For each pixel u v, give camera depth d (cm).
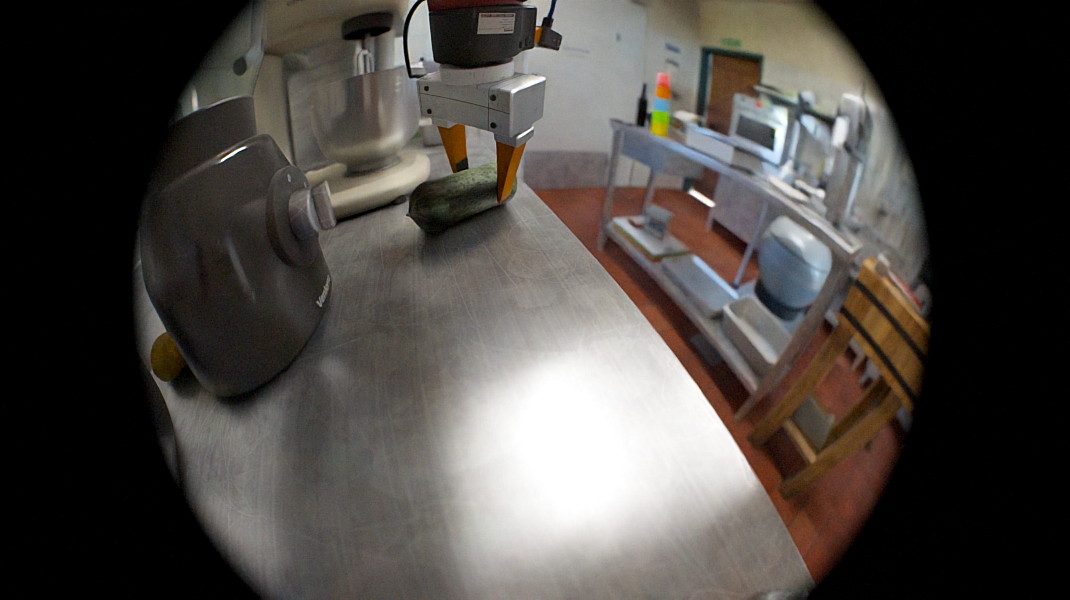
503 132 23.0
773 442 88.6
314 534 7.7
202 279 7.7
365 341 18.2
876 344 36.5
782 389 111.0
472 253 27.2
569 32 198.8
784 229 109.3
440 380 16.5
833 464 46.5
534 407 15.5
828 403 96.6
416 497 10.9
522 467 12.7
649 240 168.0
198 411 9.5
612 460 13.0
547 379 17.0
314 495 9.4
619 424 14.7
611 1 185.5
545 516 10.8
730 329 111.8
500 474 12.4
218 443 8.8
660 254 157.4
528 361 18.0
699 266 155.1
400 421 14.0
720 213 234.2
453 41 16.5
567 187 303.6
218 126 6.9
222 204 8.2
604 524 10.3
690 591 6.7
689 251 217.7
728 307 114.8
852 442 40.8
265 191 11.1
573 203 273.8
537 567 8.7
